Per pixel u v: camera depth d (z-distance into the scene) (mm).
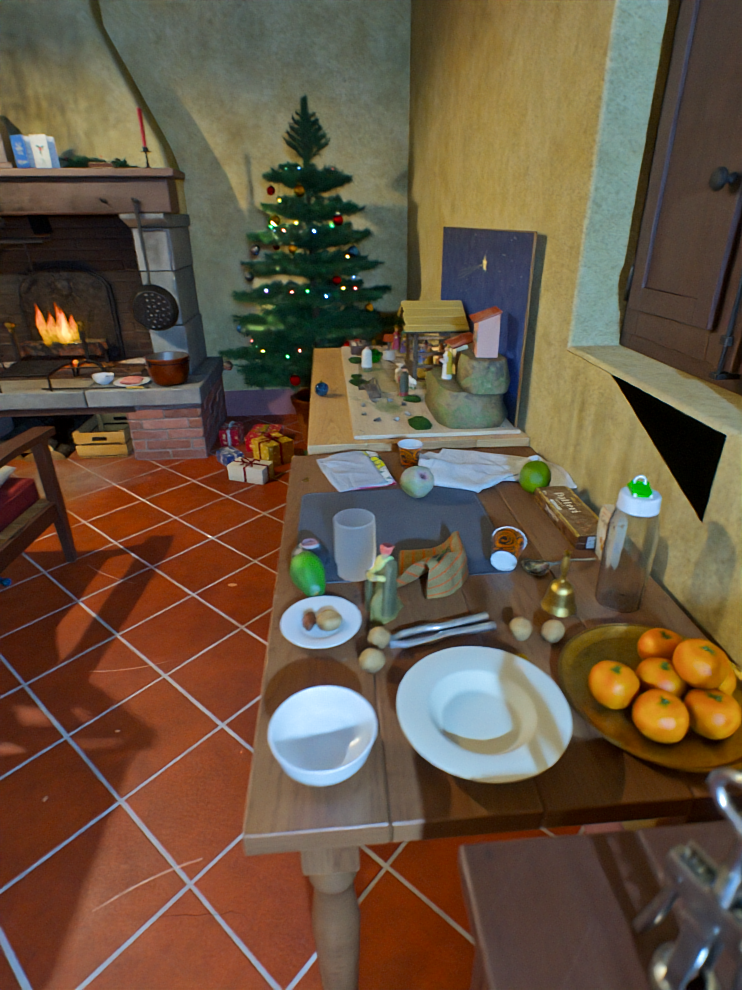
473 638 832
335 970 791
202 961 1111
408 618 875
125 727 1626
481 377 1585
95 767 1509
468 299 2097
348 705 675
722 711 644
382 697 731
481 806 595
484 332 1579
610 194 1183
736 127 871
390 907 1195
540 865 453
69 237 3551
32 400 3199
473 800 601
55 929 1162
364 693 737
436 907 1196
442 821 583
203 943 1138
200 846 1315
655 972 377
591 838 473
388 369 2270
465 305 2146
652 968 381
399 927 1161
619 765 638
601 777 624
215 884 1239
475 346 1621
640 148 1150
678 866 349
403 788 614
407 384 1904
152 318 3212
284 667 782
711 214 947
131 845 1318
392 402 1866
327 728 673
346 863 681
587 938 407
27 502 2196
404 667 780
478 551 1046
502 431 1612
